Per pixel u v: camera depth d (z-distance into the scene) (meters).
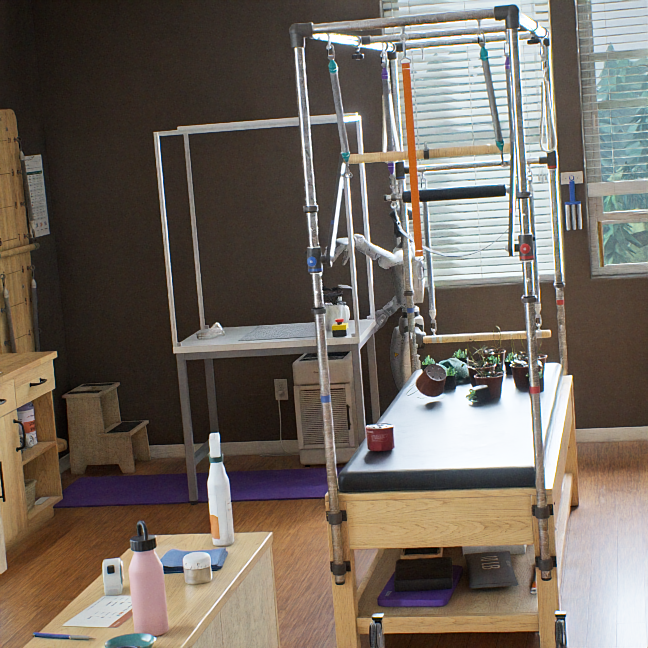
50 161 8.689
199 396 8.727
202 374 8.706
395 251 7.986
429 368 6.352
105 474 8.504
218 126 7.856
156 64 8.504
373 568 5.819
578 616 5.601
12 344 7.900
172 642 3.178
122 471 8.504
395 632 5.250
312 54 8.344
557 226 6.989
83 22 8.544
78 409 8.499
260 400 8.667
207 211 8.569
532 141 8.260
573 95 8.131
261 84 8.416
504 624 5.179
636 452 8.047
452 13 4.869
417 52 8.311
